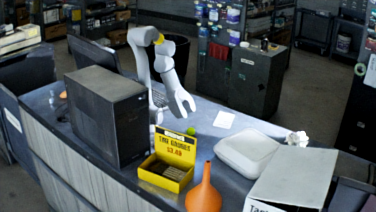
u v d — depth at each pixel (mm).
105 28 5551
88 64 1417
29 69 2446
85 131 1228
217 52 3569
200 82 4004
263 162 1103
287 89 4292
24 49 2424
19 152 2267
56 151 1479
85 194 1440
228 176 1142
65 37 6363
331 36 5912
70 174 1472
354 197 916
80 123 1237
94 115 1120
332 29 5841
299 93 4192
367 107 2474
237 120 1515
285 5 4212
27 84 2474
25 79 2442
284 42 4609
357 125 2589
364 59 2432
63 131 1356
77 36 1445
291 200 707
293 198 712
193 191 977
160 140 1145
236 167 1132
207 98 3935
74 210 1674
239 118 1533
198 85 4043
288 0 4260
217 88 3869
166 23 6842
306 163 842
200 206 944
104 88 1092
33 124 1584
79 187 1456
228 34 3489
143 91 1093
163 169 1142
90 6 4906
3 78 2250
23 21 6759
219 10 3441
